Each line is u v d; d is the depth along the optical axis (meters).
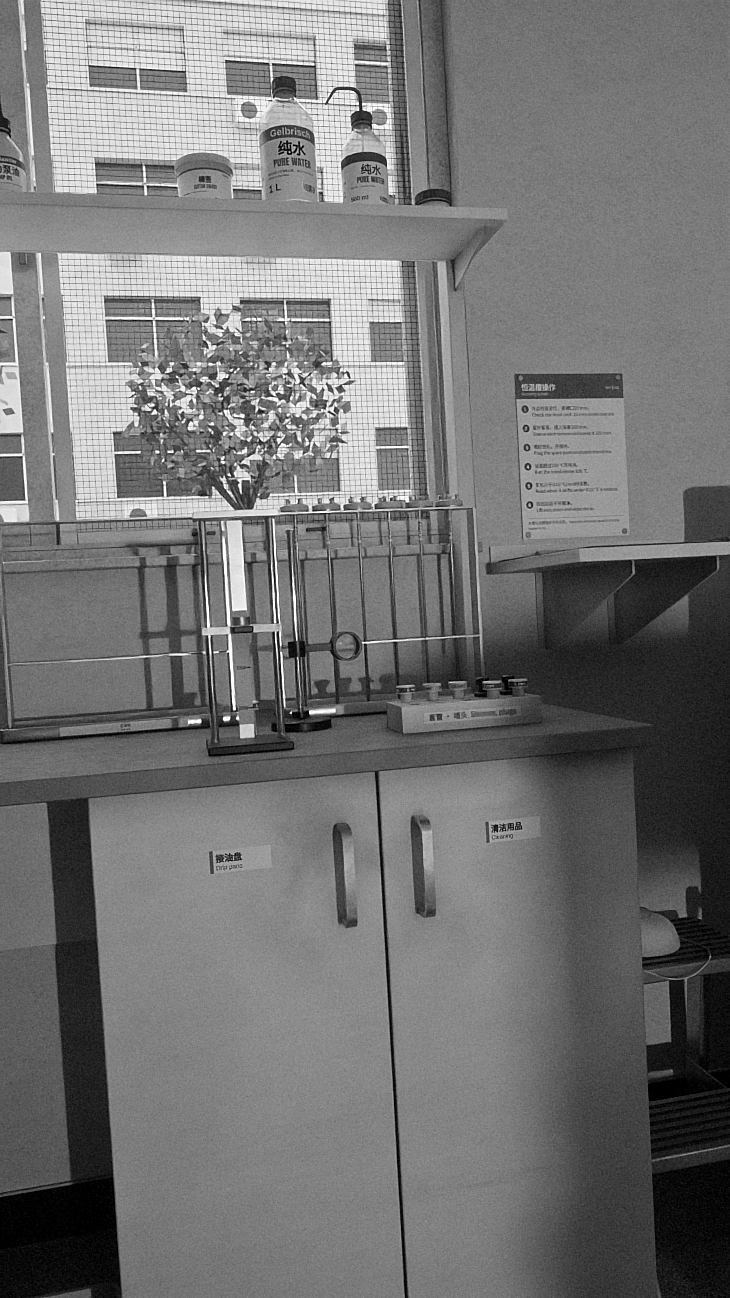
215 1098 1.128
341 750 1.131
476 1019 1.195
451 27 1.733
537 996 1.211
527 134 1.769
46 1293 1.504
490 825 1.191
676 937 1.638
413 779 1.169
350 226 1.503
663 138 1.827
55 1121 1.639
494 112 1.754
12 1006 1.619
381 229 1.522
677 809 1.873
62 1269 1.558
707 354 1.859
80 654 1.626
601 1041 1.232
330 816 1.148
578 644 1.819
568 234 1.791
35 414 1.675
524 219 1.772
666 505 1.850
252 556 1.653
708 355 1.860
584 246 1.799
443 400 1.796
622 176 1.811
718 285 1.860
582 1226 1.233
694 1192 1.664
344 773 1.115
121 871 1.098
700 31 1.837
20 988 1.621
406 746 1.133
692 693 1.873
